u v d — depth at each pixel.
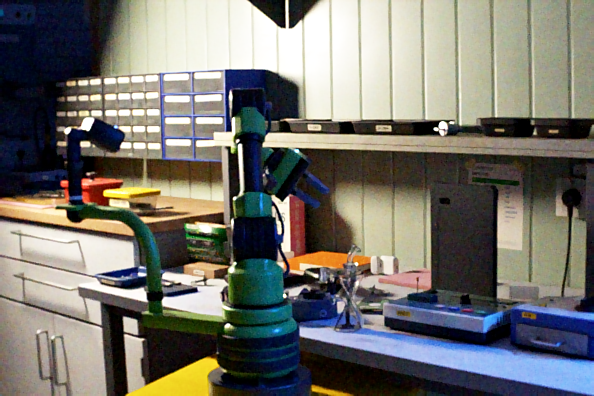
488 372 1.415
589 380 1.351
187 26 2.796
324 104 2.456
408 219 2.307
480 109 2.136
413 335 1.650
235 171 2.455
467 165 2.173
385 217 2.355
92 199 2.522
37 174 4.266
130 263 2.324
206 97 2.530
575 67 1.962
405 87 2.274
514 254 2.112
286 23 2.511
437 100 2.214
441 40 2.188
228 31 2.677
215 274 2.199
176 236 2.386
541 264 2.067
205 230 2.266
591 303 1.516
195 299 1.979
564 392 1.317
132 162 3.047
